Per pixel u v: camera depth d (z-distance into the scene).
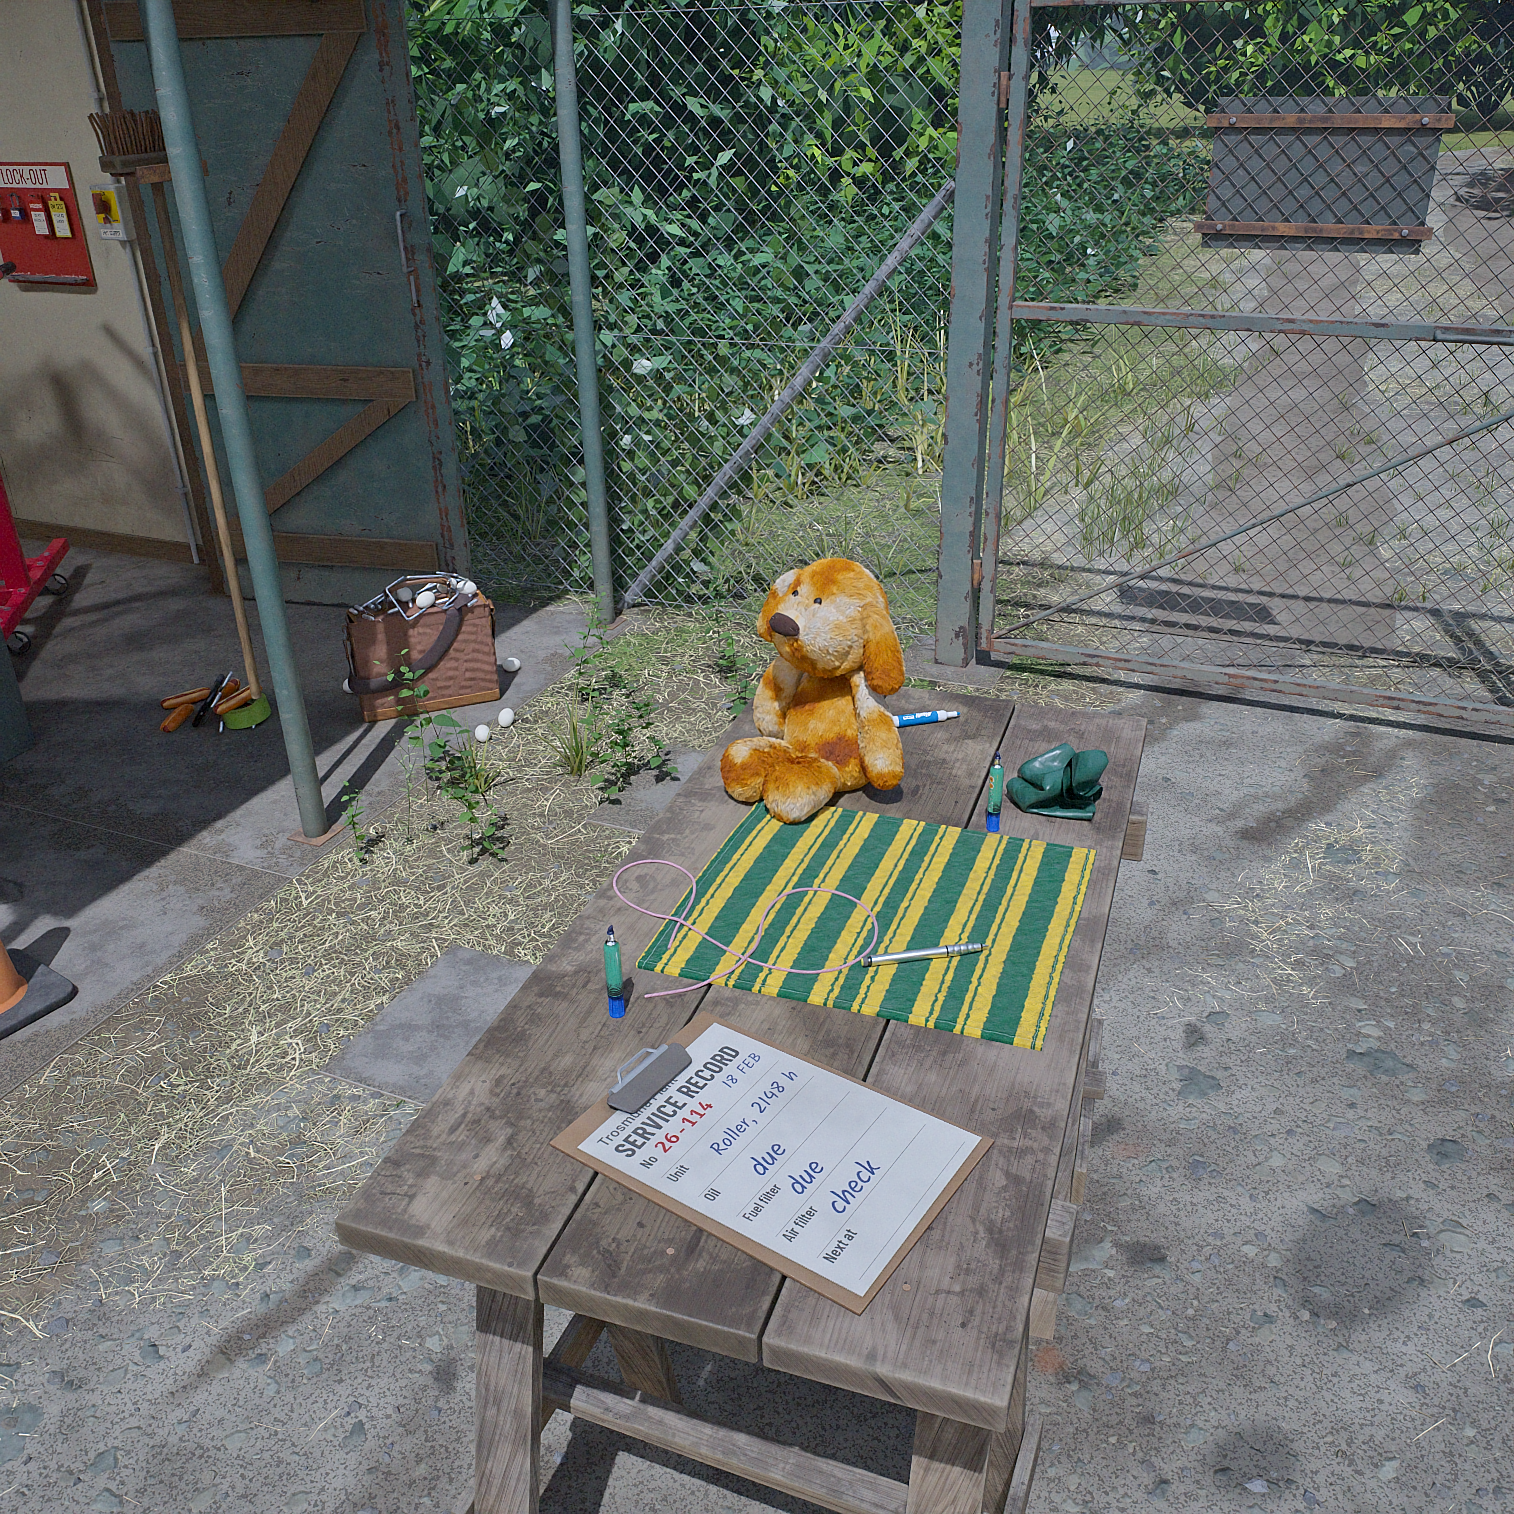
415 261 4.045
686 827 1.729
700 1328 1.062
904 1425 1.869
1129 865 3.126
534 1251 1.125
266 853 3.244
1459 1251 2.118
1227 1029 2.604
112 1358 1.997
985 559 3.936
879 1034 1.363
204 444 2.904
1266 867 3.106
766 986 1.428
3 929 2.983
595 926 1.539
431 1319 2.048
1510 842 3.178
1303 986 2.716
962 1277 1.092
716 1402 1.912
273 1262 2.151
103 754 3.725
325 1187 2.292
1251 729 3.722
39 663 4.298
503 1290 1.125
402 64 3.794
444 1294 2.089
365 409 4.283
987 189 3.496
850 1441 1.854
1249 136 3.240
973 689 3.989
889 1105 1.263
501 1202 1.173
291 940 2.934
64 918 3.016
